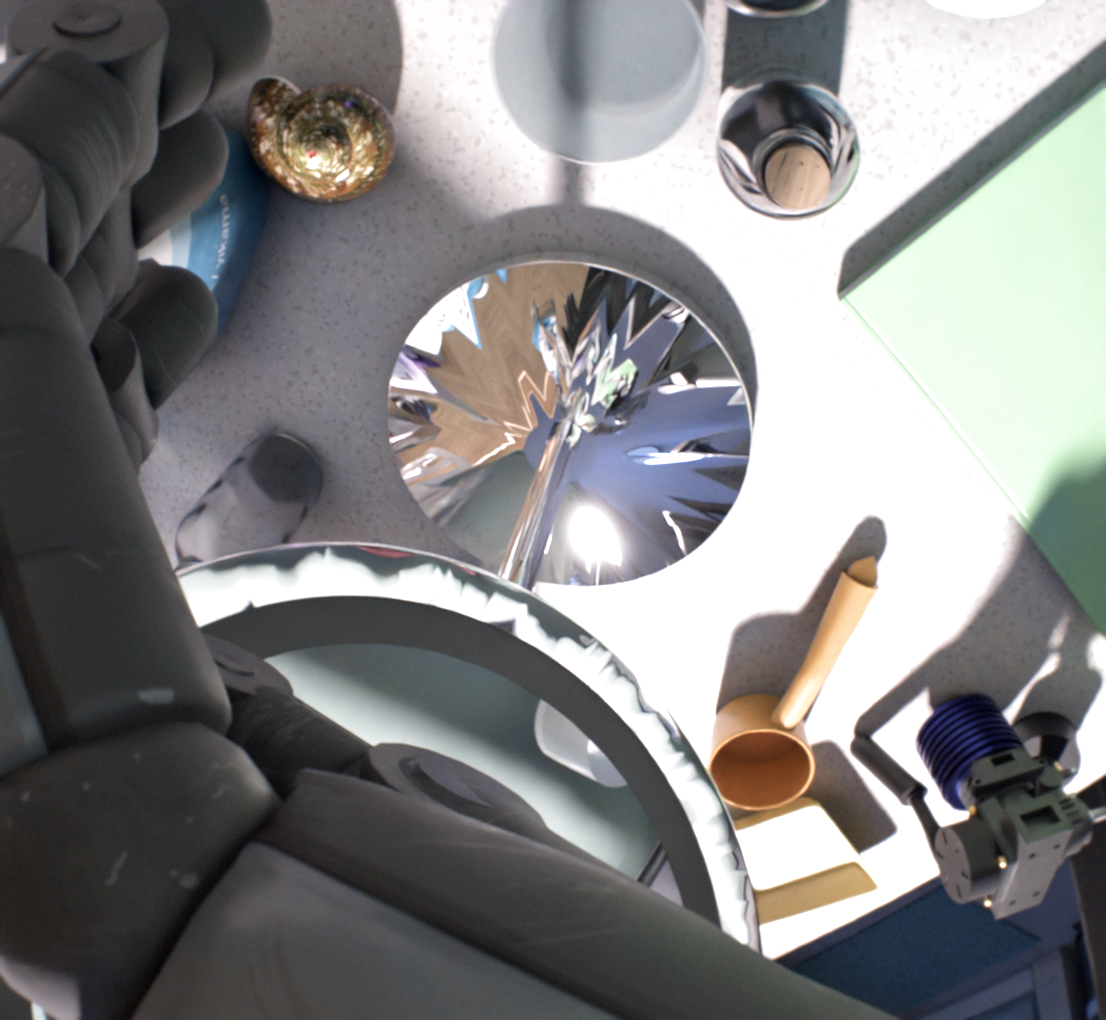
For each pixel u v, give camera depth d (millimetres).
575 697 204
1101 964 677
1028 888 338
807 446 354
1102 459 322
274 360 375
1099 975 670
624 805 200
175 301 113
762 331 333
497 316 333
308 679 172
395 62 301
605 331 328
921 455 347
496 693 193
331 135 279
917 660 400
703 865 205
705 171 305
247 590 171
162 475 419
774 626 404
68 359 52
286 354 372
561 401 341
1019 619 379
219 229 296
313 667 174
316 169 285
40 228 58
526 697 197
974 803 366
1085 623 374
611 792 199
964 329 307
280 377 379
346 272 348
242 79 86
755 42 278
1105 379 305
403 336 359
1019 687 399
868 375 334
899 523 365
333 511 412
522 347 336
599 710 206
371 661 181
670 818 205
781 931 528
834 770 445
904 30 265
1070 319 296
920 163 288
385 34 296
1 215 54
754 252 317
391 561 189
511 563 281
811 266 316
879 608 389
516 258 330
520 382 341
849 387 338
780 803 415
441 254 338
